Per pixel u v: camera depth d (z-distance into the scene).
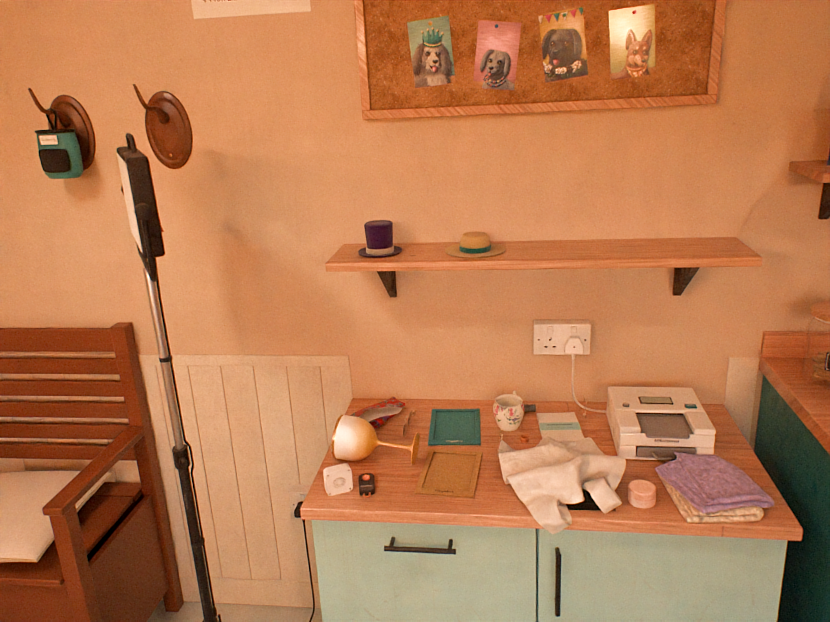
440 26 1.661
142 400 2.085
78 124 1.853
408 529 1.541
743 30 1.597
